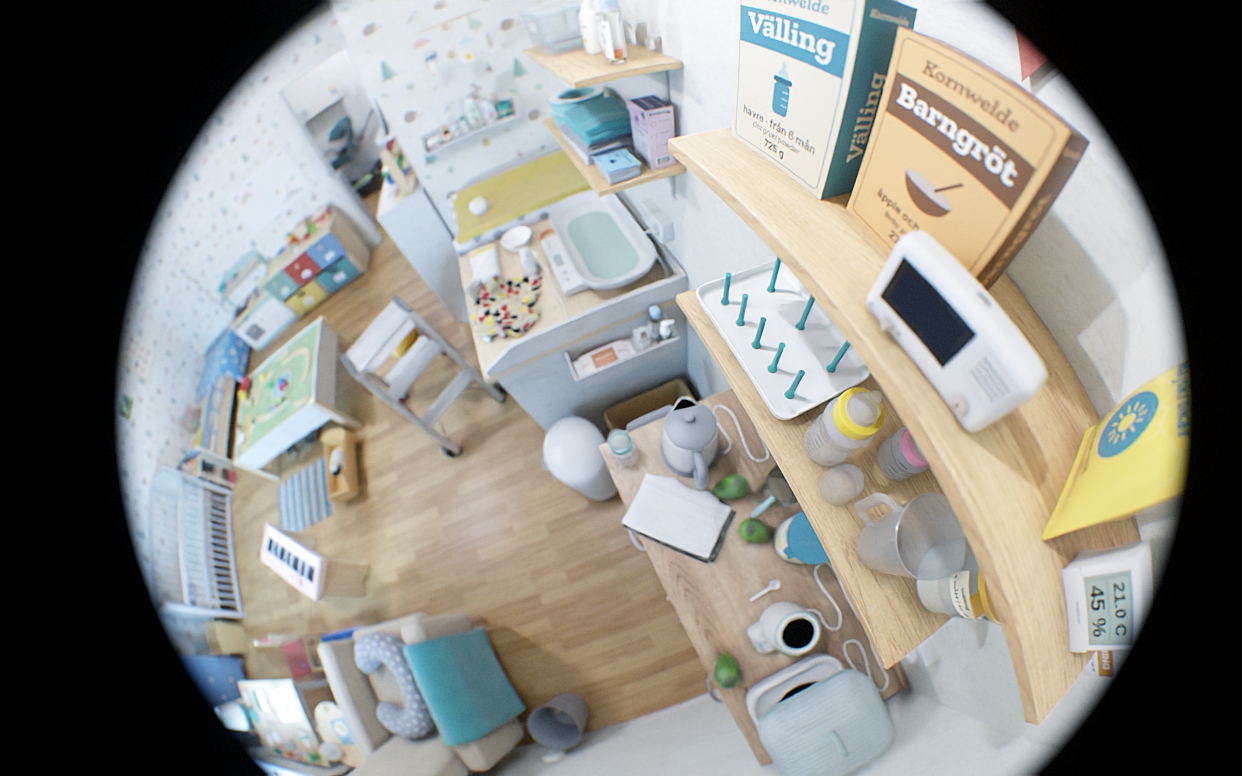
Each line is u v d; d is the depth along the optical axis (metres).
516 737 1.192
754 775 0.673
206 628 1.225
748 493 0.995
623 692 1.506
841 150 0.235
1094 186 0.109
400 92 0.976
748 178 0.300
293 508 1.962
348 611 1.681
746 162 0.311
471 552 1.822
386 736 1.013
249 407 1.818
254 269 2.163
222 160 1.152
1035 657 0.127
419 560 1.811
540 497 1.920
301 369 1.870
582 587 1.729
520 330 1.212
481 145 1.429
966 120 0.124
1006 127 0.102
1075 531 0.155
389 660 1.095
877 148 0.207
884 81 0.174
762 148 0.307
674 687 1.503
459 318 2.359
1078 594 0.125
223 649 1.186
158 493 1.301
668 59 0.527
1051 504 0.167
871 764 0.496
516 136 1.471
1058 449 0.181
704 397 1.681
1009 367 0.142
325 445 1.966
